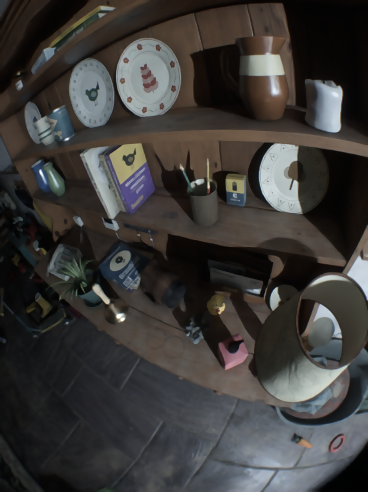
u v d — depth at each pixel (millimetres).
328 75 245
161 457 640
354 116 240
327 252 328
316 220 402
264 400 375
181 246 890
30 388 1130
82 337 1567
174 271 905
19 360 1380
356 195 276
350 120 231
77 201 835
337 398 445
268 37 202
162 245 968
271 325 334
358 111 231
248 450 523
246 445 564
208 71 402
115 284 935
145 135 397
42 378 1232
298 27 223
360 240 239
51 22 472
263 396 388
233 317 655
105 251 1133
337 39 179
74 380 1228
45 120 687
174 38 383
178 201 633
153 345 660
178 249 918
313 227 392
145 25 372
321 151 353
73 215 1366
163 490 375
